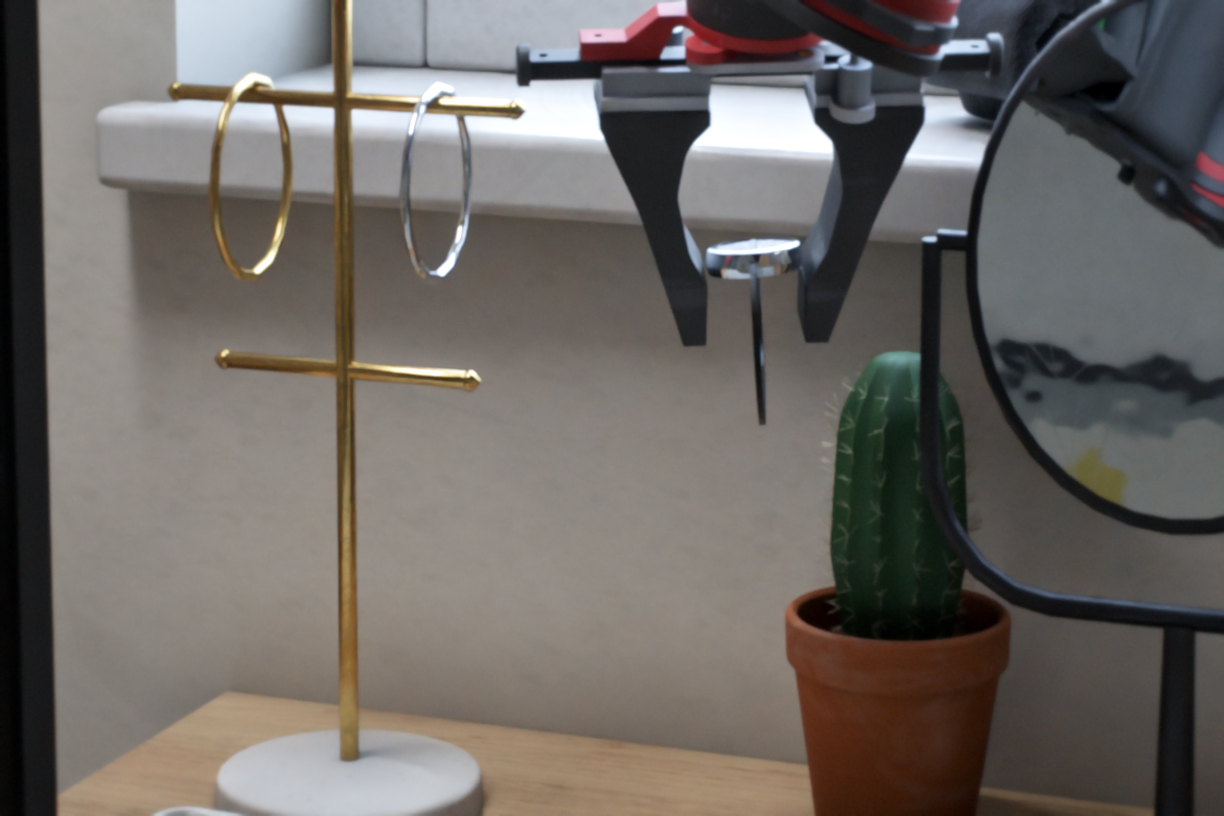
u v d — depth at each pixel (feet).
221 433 4.925
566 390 4.712
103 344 4.977
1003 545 4.510
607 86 3.941
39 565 3.348
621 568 4.721
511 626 4.797
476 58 5.244
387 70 5.267
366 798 4.348
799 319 4.127
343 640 4.434
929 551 4.246
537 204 4.581
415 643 4.857
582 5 5.166
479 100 4.262
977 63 3.988
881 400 4.238
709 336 4.622
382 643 4.877
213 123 4.749
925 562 4.246
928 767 4.242
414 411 4.804
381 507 4.846
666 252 4.016
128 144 4.801
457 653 4.835
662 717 4.730
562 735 4.770
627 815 4.441
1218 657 4.423
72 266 4.977
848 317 4.544
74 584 5.055
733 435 4.630
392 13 5.286
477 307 4.745
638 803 4.488
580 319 4.689
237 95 4.333
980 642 4.224
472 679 4.832
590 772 4.612
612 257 4.658
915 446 4.207
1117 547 4.452
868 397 4.246
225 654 4.976
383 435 4.828
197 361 4.923
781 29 3.870
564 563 4.752
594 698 4.765
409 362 4.796
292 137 4.703
